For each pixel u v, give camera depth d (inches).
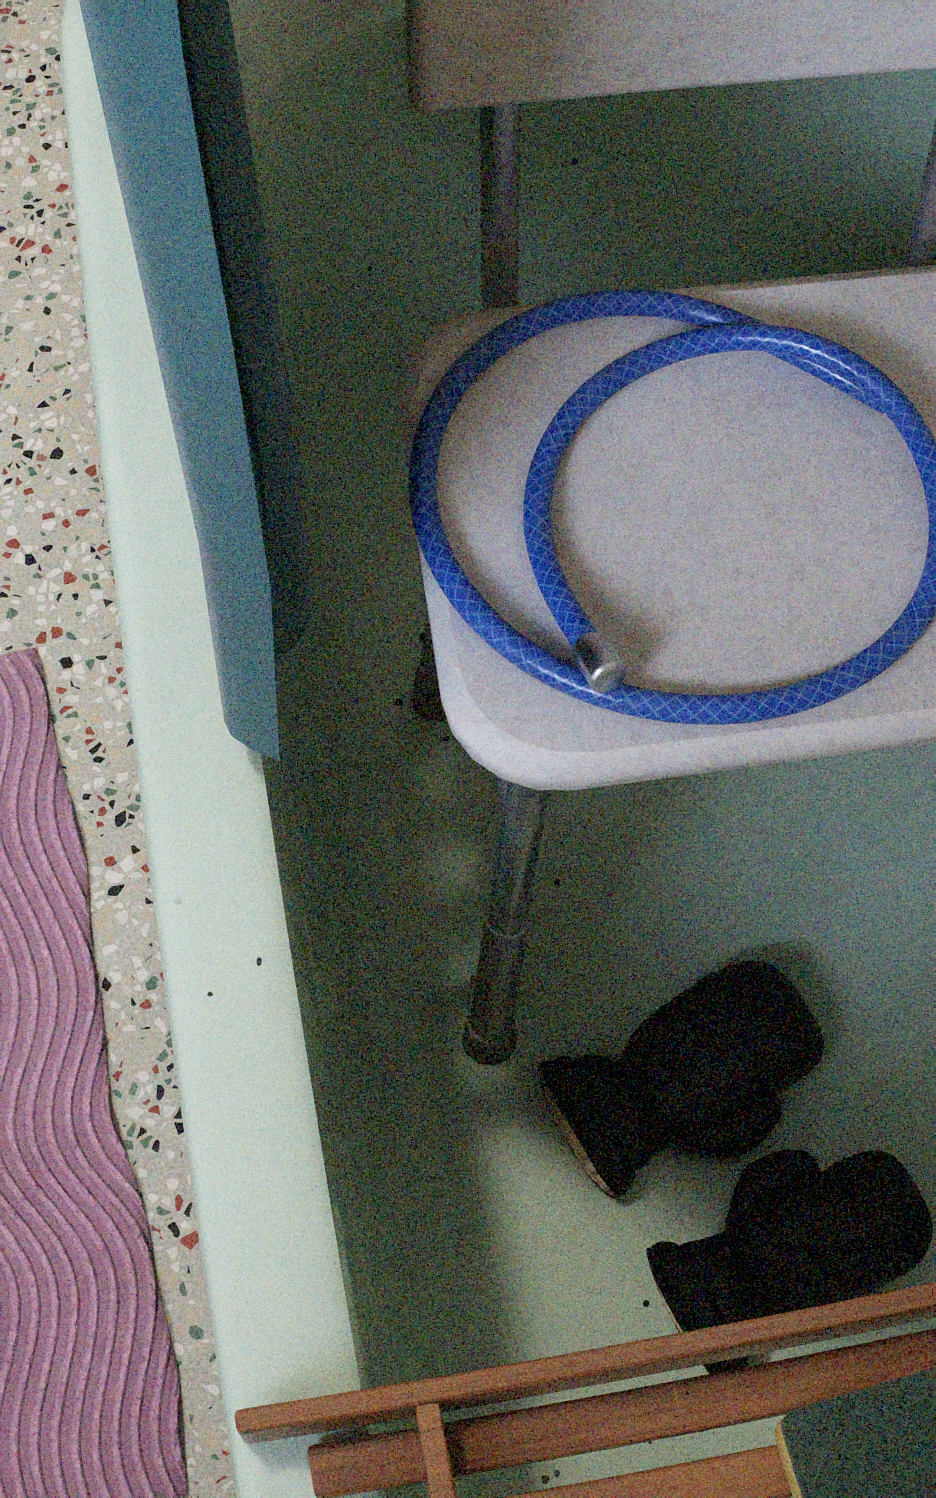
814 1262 55.44
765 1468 39.74
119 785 68.96
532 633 45.18
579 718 44.33
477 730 44.34
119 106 28.95
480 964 55.36
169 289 32.49
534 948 61.34
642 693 43.90
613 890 62.11
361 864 61.56
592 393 47.13
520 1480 54.84
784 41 43.42
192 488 37.93
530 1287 57.10
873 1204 55.73
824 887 62.17
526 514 45.88
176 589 48.47
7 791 68.64
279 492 41.74
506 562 45.92
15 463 74.29
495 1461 39.81
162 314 33.29
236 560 39.18
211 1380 60.79
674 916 61.78
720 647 45.06
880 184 62.21
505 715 44.35
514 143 45.58
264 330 37.67
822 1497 38.29
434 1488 38.53
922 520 46.45
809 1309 40.01
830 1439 38.76
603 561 45.94
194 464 36.95
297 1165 42.81
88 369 76.02
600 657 43.35
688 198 63.50
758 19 42.74
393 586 66.08
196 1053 43.78
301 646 61.06
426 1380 39.43
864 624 45.32
